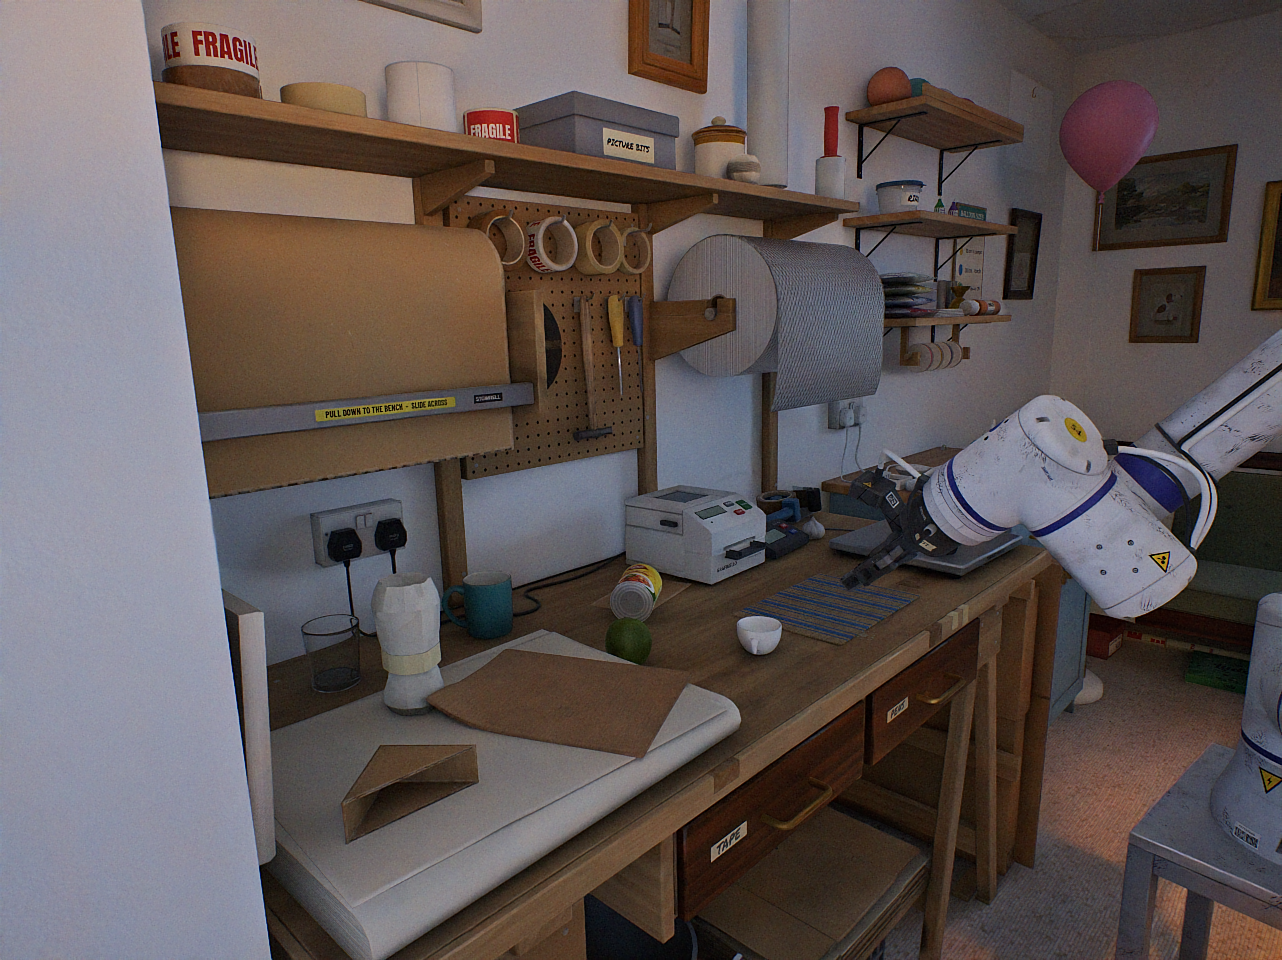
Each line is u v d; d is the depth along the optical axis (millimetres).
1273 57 3120
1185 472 875
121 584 535
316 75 1217
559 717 951
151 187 520
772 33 1764
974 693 1663
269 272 954
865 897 1539
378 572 1394
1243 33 3170
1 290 472
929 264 2785
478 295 1168
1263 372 836
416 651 950
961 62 2775
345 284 1022
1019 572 1610
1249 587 2826
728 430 2069
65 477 506
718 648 1271
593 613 1438
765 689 1127
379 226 1089
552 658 1119
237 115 925
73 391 503
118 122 503
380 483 1376
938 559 1588
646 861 904
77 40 483
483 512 1540
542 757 873
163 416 541
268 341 962
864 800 2089
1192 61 3294
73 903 538
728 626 1361
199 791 588
